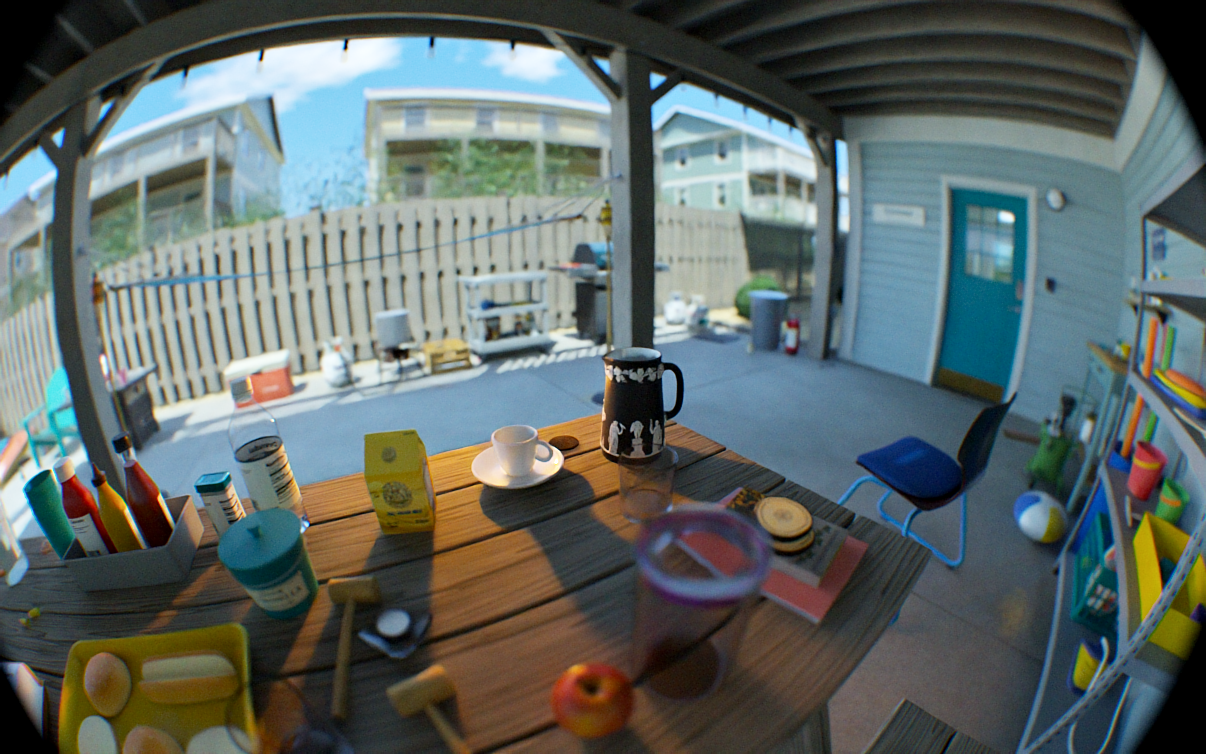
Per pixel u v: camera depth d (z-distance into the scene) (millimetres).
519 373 3770
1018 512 1182
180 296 2838
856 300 3792
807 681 293
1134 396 722
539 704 298
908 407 2736
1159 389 350
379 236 4045
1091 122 873
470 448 790
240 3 767
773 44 2171
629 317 2544
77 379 834
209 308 3094
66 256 649
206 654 224
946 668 743
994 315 2525
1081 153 1154
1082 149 1125
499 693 308
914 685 739
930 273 2995
